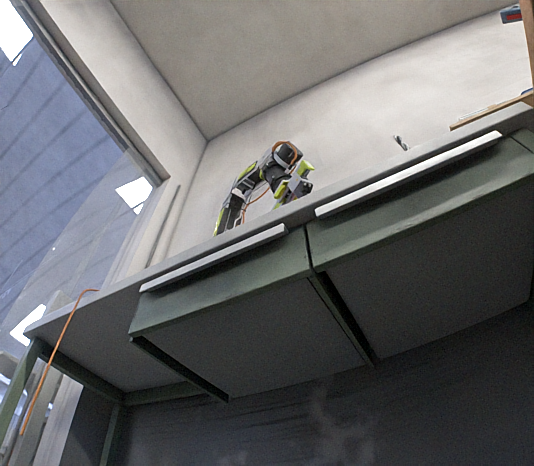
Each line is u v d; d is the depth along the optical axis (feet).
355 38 8.917
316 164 5.963
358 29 8.740
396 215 1.674
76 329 2.799
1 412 2.179
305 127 7.567
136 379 3.421
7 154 15.802
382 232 1.638
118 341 2.903
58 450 2.804
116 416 3.391
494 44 6.196
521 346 2.130
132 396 3.578
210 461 2.721
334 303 1.927
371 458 2.138
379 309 2.015
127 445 3.276
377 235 1.641
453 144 1.718
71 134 14.327
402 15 8.402
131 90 7.443
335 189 1.953
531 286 2.005
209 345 2.228
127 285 2.407
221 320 2.039
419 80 6.558
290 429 2.649
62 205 18.193
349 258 1.678
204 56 9.197
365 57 9.283
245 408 3.029
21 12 5.015
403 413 2.287
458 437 1.928
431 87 6.043
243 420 2.932
